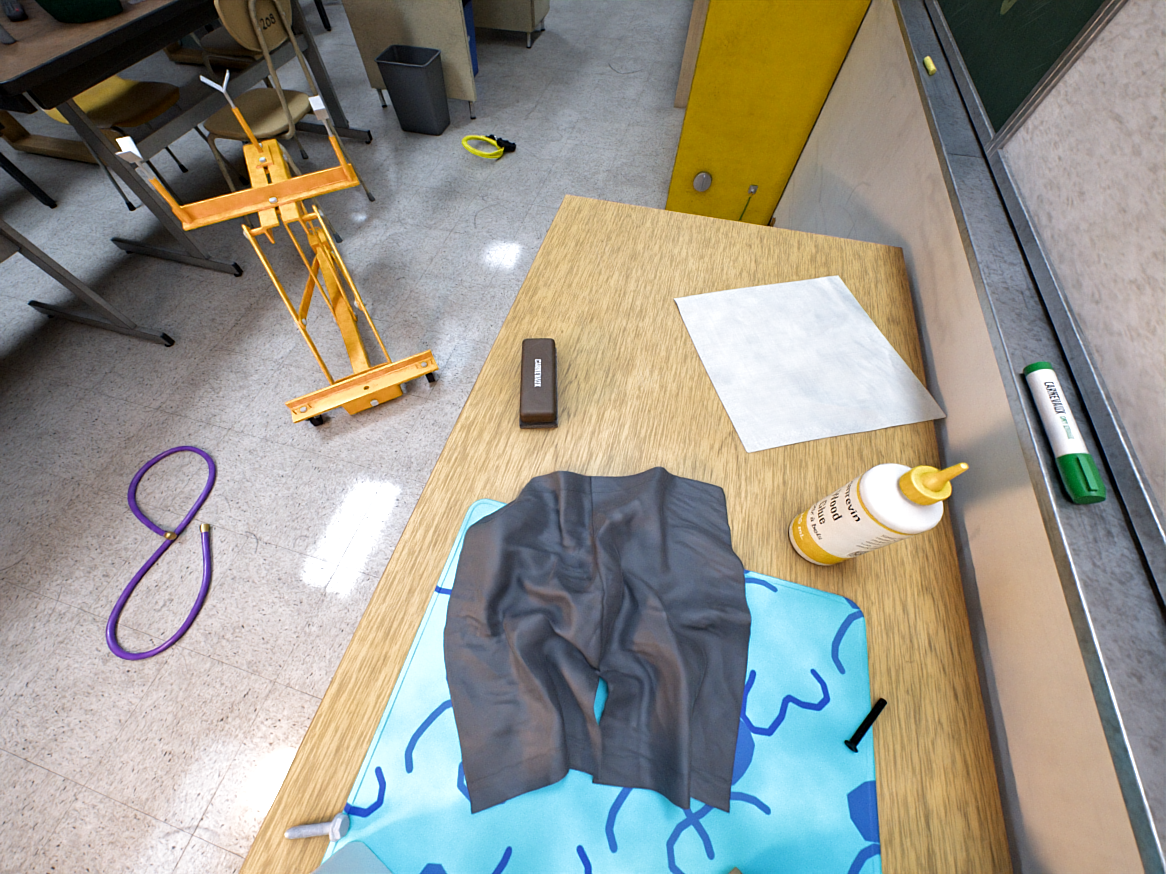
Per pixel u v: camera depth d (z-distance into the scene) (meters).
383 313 1.646
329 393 1.326
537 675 0.360
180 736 0.973
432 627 0.405
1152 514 0.291
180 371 1.511
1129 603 0.278
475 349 1.550
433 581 0.428
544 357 0.532
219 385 1.478
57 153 2.196
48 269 1.302
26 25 1.201
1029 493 0.398
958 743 0.358
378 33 2.176
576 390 0.545
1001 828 0.331
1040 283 0.420
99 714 0.996
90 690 1.021
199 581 1.146
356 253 1.828
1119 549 0.296
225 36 1.971
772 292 0.630
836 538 0.375
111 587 1.141
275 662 1.047
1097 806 0.296
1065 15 0.478
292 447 1.351
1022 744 0.352
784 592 0.418
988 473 0.447
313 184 1.225
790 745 0.357
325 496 1.266
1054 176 0.441
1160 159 0.345
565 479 0.452
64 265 1.807
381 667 0.390
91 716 0.994
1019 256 0.451
